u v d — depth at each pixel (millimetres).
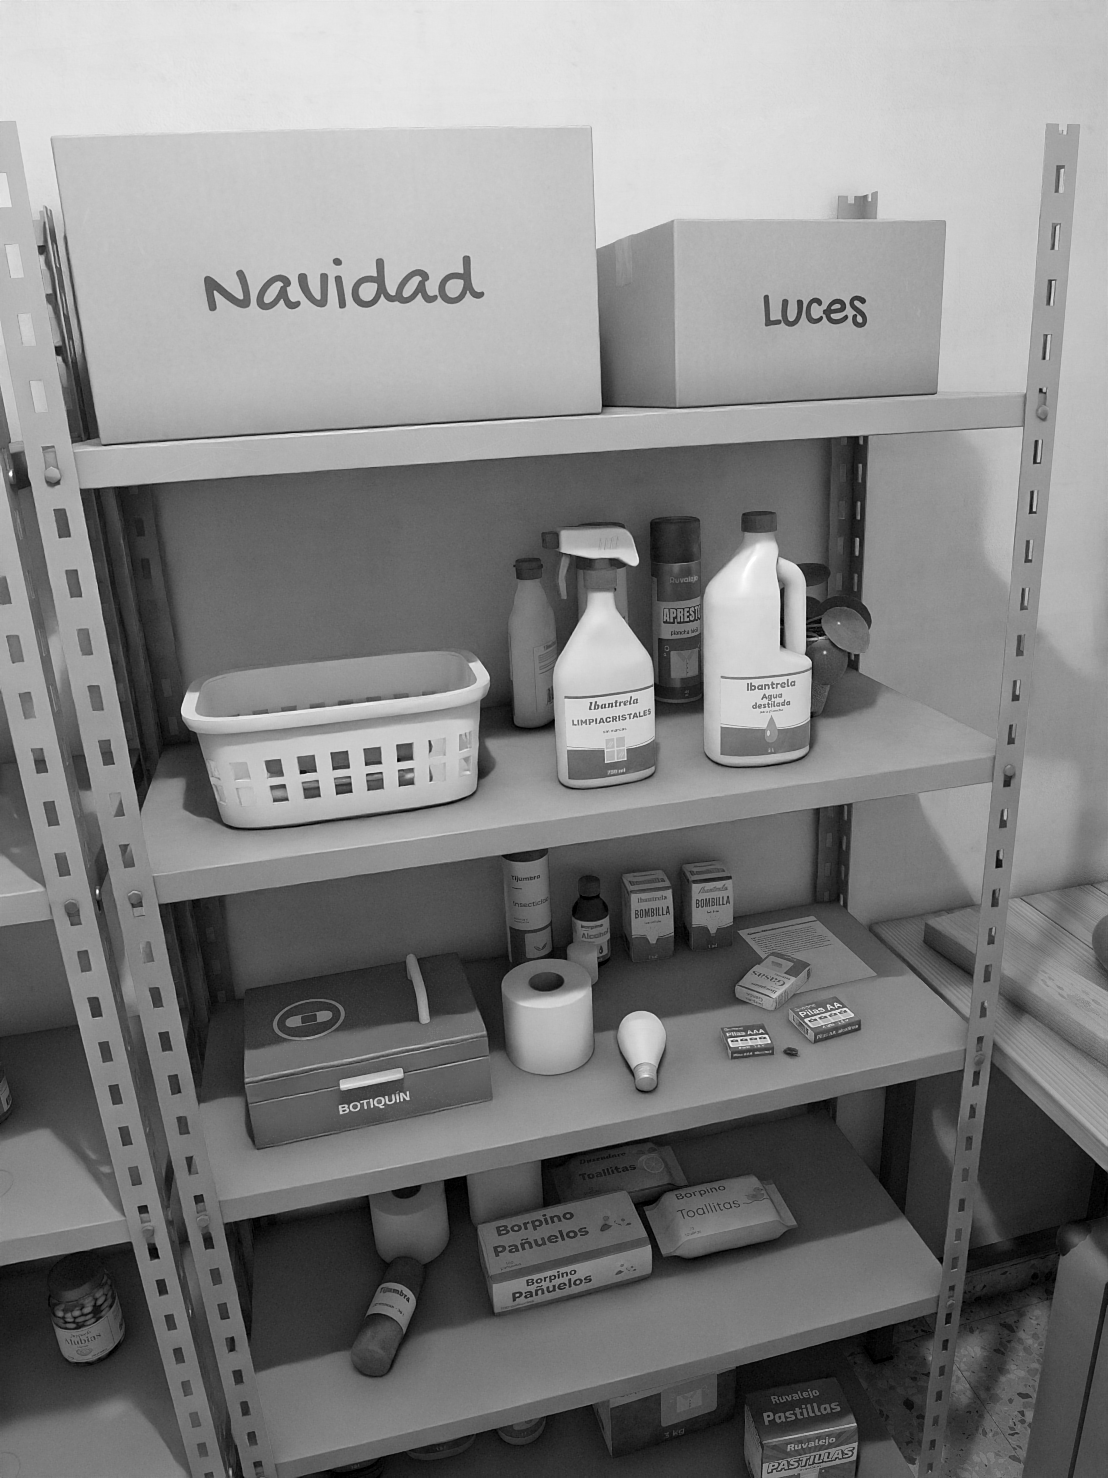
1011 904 1700
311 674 1171
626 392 1119
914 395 1078
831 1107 1734
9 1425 1259
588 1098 1205
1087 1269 1367
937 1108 1841
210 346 869
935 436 1448
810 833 1599
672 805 1058
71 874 932
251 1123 1189
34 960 1373
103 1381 1316
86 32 1078
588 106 1216
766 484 1411
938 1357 1421
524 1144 1144
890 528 1474
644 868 1548
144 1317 1410
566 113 1213
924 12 1270
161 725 1303
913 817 1635
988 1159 1913
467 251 886
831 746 1186
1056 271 977
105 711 896
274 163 836
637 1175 1567
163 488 1235
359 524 1302
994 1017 1248
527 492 1339
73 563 854
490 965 1492
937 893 1693
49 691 887
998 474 1488
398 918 1479
